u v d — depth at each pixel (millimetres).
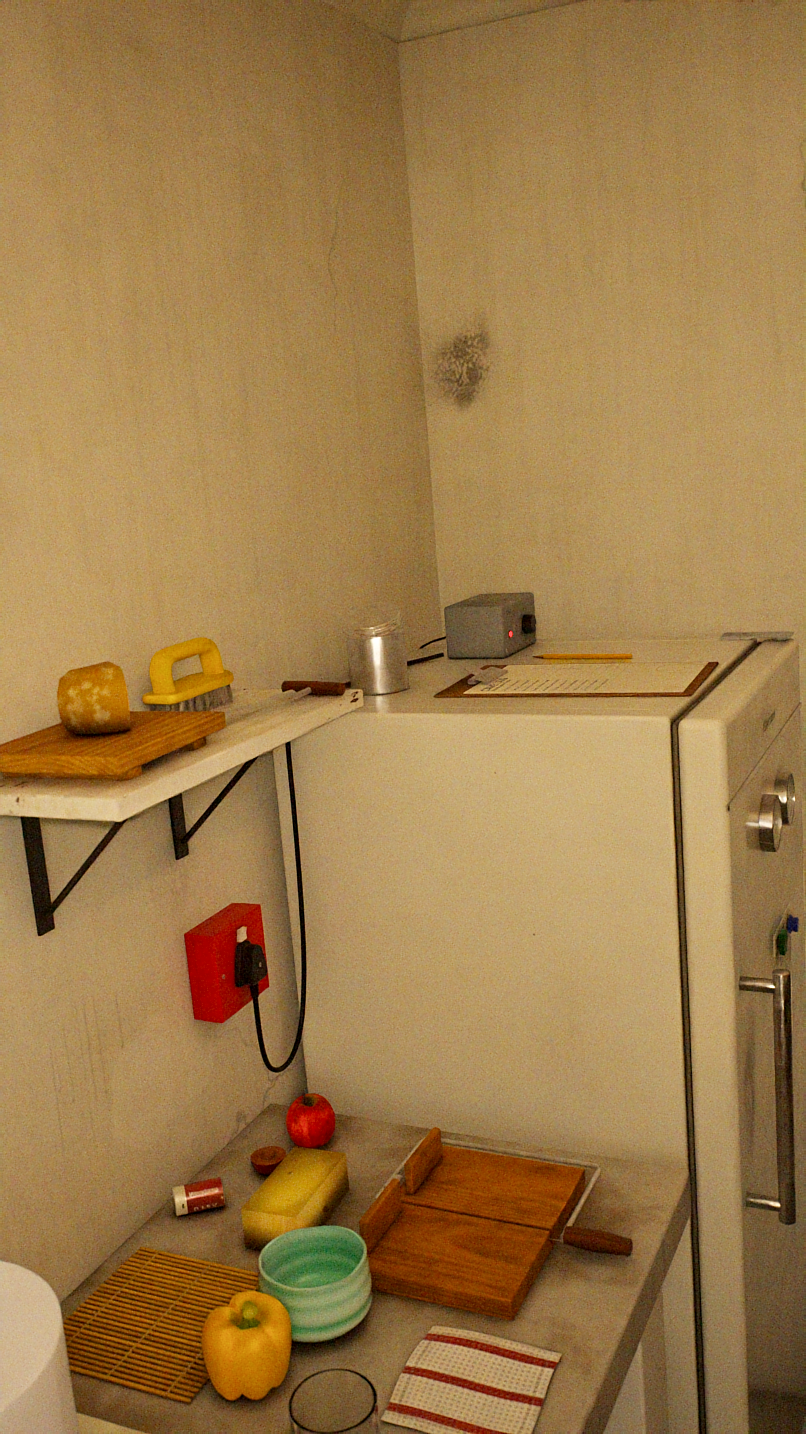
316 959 1837
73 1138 1469
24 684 1388
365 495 2111
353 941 1804
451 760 1680
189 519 1662
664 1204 1522
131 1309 1409
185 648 1522
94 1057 1501
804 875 2219
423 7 2135
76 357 1459
